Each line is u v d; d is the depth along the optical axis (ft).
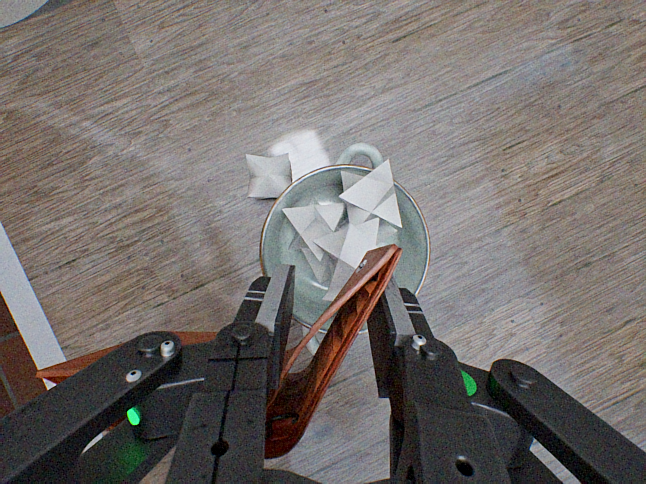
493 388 0.228
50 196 1.031
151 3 1.043
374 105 1.081
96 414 0.177
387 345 0.278
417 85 1.087
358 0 1.076
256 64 1.060
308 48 1.069
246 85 1.059
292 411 0.382
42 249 1.031
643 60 1.126
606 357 1.126
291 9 1.065
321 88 1.071
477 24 1.096
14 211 1.026
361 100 1.078
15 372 2.373
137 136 1.043
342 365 1.080
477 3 1.096
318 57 1.070
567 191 1.115
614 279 1.126
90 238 1.038
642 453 0.182
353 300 0.438
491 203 1.102
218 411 0.167
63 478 0.168
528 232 1.109
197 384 0.226
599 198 1.121
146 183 1.045
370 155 0.870
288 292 0.320
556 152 1.113
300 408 0.370
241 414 0.166
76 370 0.312
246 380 0.207
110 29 1.037
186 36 1.049
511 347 1.109
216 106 1.055
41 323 1.041
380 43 1.080
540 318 1.113
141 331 1.047
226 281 1.060
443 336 1.097
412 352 0.245
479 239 1.101
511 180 1.105
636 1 1.124
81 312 1.038
